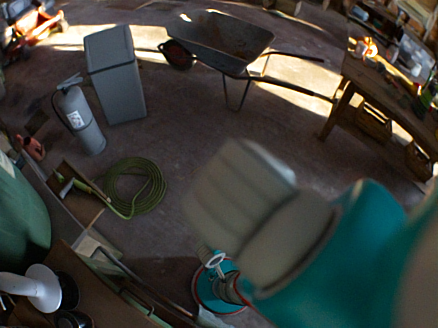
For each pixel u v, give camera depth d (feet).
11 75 8.186
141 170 5.666
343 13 12.899
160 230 4.954
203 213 0.567
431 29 7.262
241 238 0.556
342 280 0.352
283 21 10.273
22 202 2.014
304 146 6.164
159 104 6.753
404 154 5.355
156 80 7.302
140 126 6.334
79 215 3.376
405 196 5.383
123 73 4.924
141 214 5.116
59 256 1.898
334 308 0.337
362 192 0.487
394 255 0.188
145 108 6.428
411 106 3.799
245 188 0.540
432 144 3.306
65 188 3.474
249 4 11.237
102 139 5.806
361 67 4.327
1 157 1.805
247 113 6.663
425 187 4.740
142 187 5.387
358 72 4.178
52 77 7.664
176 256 4.681
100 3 11.963
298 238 0.472
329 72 8.104
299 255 0.461
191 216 0.582
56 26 9.965
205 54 5.468
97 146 5.688
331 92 7.444
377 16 10.916
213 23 6.322
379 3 9.650
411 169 5.027
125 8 10.821
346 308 0.327
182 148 6.008
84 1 13.372
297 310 0.381
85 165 5.675
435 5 5.348
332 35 10.179
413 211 0.203
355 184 0.574
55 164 5.661
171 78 7.354
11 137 5.887
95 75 4.668
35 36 9.068
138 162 5.722
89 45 4.269
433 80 9.214
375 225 0.407
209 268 1.811
